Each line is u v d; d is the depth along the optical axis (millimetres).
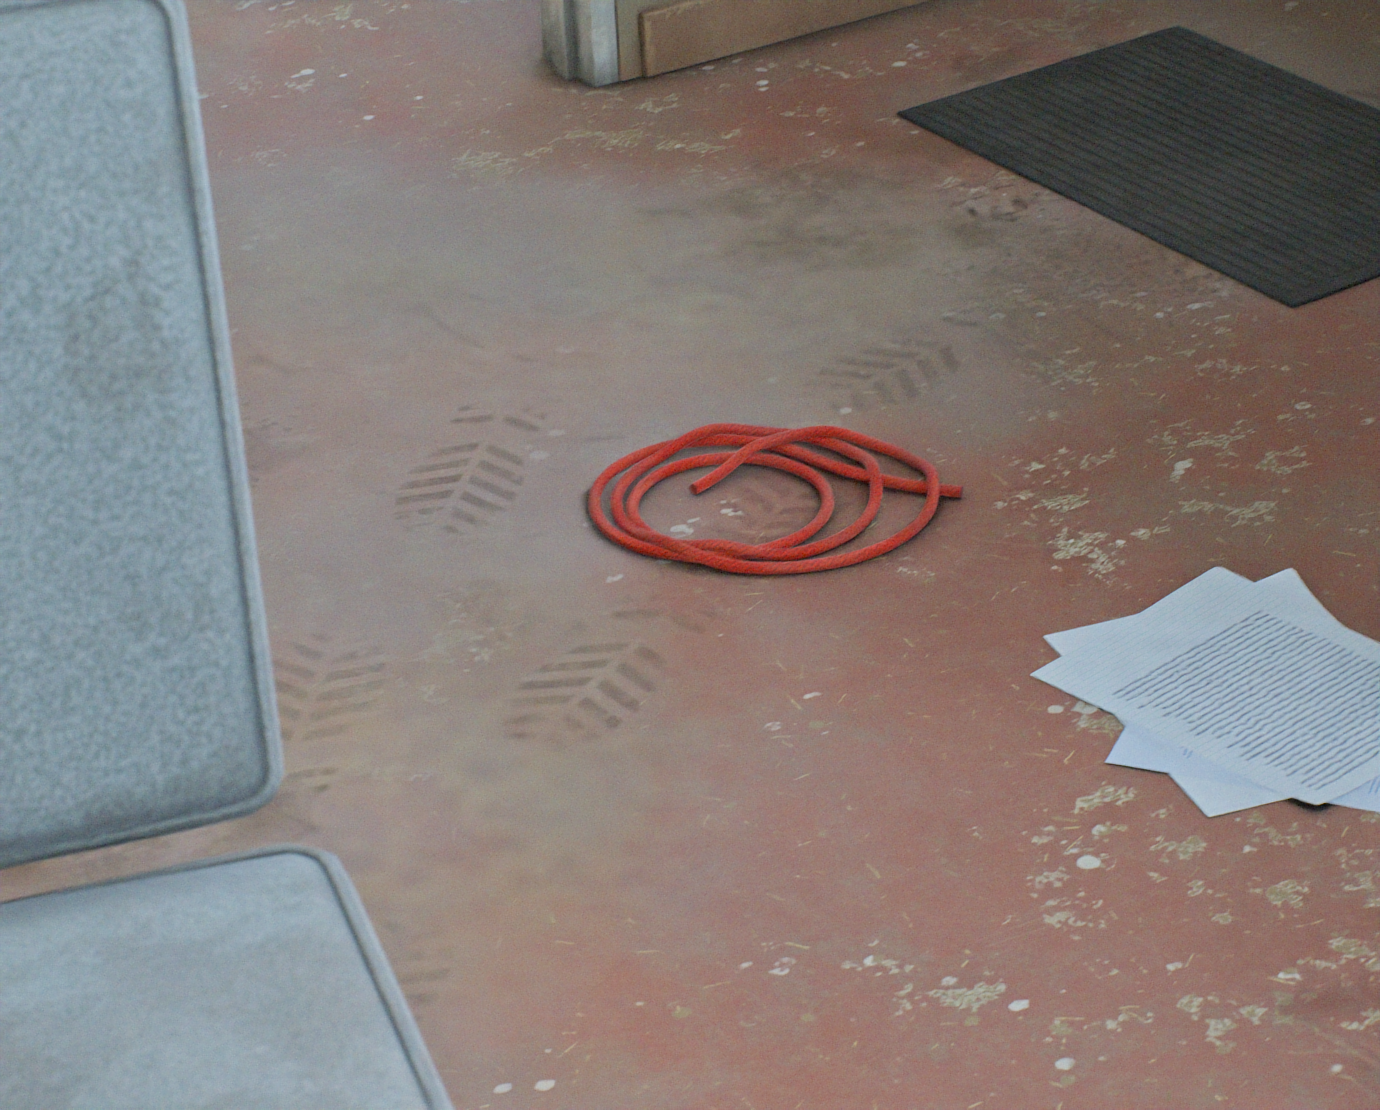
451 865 2620
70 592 1734
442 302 3447
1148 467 3104
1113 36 3970
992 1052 2403
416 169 3727
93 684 1758
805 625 2896
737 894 2574
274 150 3785
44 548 1723
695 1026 2441
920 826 2640
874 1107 2358
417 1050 1679
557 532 3045
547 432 3205
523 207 3632
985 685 2806
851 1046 2415
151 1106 1615
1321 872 2569
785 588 2948
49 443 1707
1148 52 3915
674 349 3339
